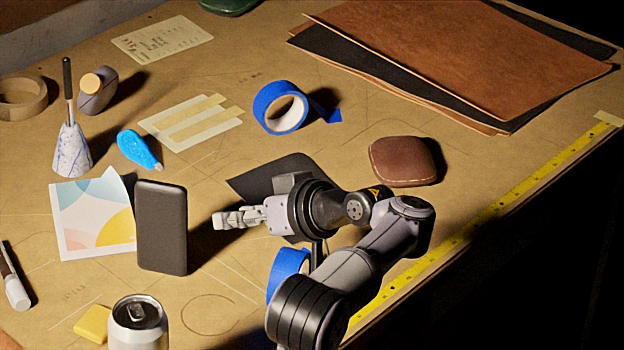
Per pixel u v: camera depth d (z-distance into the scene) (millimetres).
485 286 2219
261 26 2115
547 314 2747
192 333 1474
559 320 2730
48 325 1486
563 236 2980
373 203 1241
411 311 1694
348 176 1744
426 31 2079
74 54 2035
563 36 2069
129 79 1968
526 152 1793
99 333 1458
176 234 1520
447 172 1752
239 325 1486
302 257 1475
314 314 1043
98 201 1666
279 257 1476
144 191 1500
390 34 2071
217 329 1480
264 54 2034
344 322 1066
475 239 1626
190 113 1878
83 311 1507
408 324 1708
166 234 1525
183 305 1516
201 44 2063
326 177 1737
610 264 2892
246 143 1814
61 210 1649
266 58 2023
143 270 1572
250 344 1458
